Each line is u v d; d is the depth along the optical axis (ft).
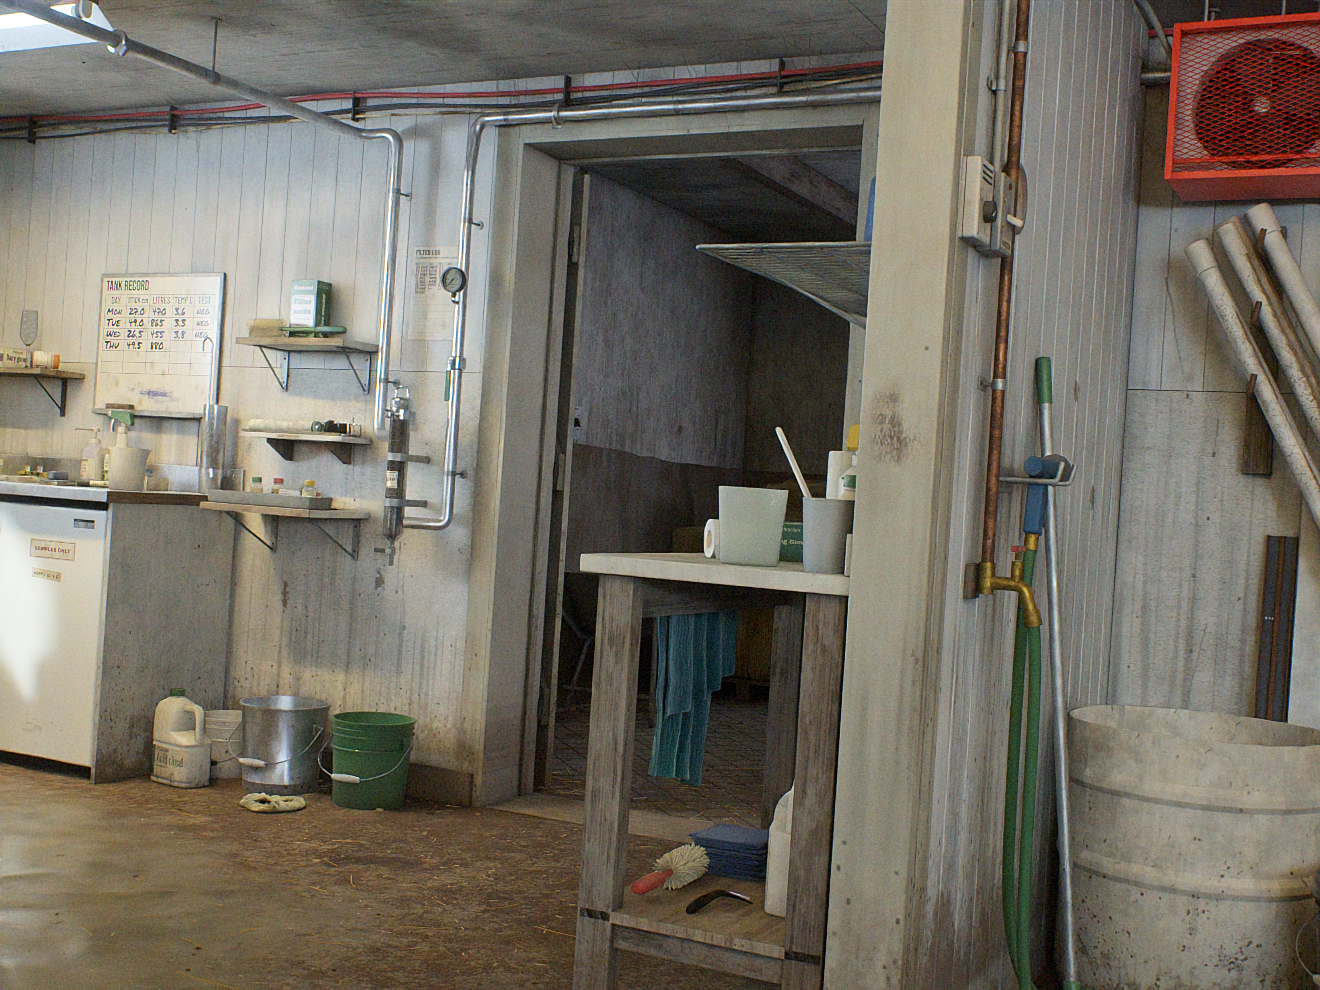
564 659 23.021
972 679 8.863
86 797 14.719
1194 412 12.466
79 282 18.254
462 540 15.666
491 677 15.491
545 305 16.011
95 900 11.291
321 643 16.445
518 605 15.873
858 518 8.055
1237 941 9.753
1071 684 11.372
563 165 16.098
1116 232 11.927
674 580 9.578
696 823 15.287
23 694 15.888
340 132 15.761
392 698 15.999
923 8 7.984
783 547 9.788
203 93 16.993
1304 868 9.903
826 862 8.247
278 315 16.855
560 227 16.116
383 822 14.479
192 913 11.122
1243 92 12.083
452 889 12.250
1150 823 9.926
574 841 14.209
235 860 12.714
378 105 16.233
